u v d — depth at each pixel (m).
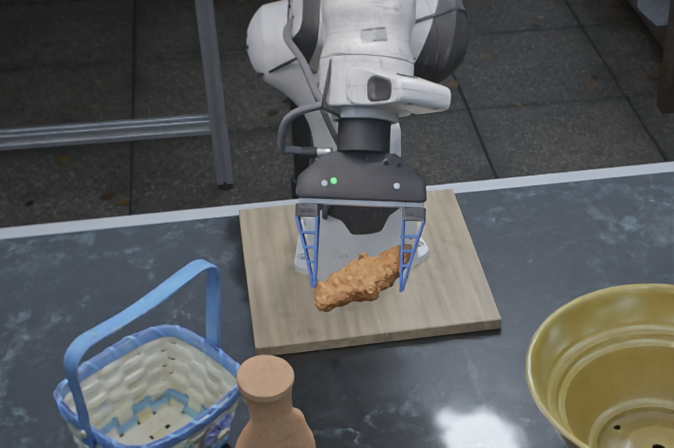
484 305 1.616
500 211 1.824
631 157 3.510
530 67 3.943
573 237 1.773
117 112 3.687
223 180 3.341
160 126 3.199
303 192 1.145
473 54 4.011
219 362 1.395
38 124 3.626
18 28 4.131
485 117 3.684
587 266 1.717
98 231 1.773
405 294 1.634
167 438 1.281
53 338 1.582
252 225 1.758
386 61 1.115
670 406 1.474
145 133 3.210
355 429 1.455
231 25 4.164
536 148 3.544
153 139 3.564
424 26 1.216
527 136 3.597
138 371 1.421
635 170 1.924
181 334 1.418
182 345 1.430
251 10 4.259
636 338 1.472
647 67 3.949
